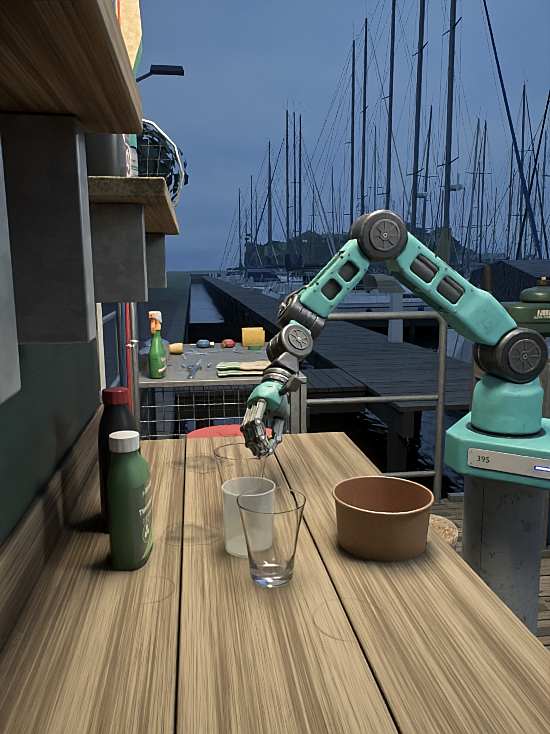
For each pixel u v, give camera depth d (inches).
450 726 21.35
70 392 41.90
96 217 27.83
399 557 32.99
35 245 12.30
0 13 7.40
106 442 35.81
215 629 27.01
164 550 34.57
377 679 23.84
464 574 31.71
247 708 22.21
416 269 47.32
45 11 7.33
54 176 12.14
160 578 31.47
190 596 29.72
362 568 32.35
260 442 40.48
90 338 12.81
